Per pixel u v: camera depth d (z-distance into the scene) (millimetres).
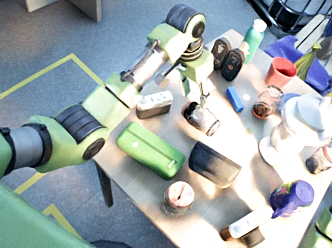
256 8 2824
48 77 1825
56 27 2114
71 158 435
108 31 2186
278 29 2510
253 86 999
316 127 620
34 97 1717
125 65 2009
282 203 685
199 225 686
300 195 648
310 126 626
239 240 681
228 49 900
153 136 744
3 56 1858
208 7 2646
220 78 989
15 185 1391
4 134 306
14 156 311
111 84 481
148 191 712
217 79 983
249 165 810
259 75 1039
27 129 356
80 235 1324
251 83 1005
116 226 1384
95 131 447
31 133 354
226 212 717
